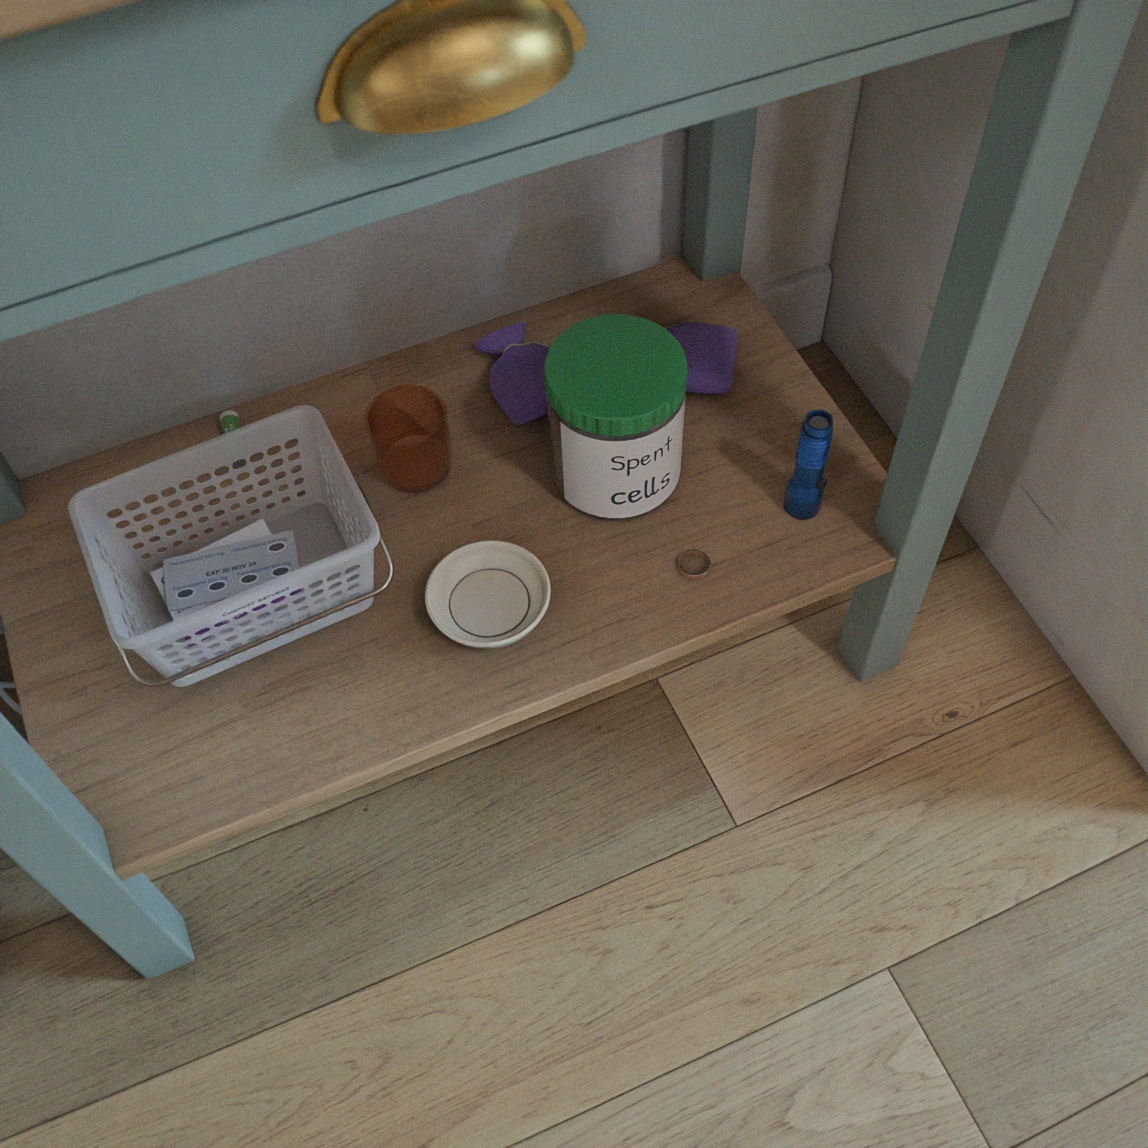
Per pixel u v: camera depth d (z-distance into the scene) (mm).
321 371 1069
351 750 857
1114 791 1027
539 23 436
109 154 421
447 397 1029
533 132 489
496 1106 906
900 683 1087
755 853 1007
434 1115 903
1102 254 859
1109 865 993
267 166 452
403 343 1083
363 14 420
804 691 1086
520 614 907
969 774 1039
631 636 901
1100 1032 923
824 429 873
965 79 929
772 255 1193
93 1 357
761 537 946
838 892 987
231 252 477
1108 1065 909
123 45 394
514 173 504
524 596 915
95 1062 927
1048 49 584
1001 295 710
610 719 1075
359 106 432
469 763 1056
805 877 995
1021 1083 905
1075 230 877
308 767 851
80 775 851
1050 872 991
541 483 978
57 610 925
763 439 997
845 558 934
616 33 469
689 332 1028
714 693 1087
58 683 891
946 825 1015
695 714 1076
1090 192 848
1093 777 1035
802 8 495
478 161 493
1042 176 640
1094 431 939
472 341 1062
